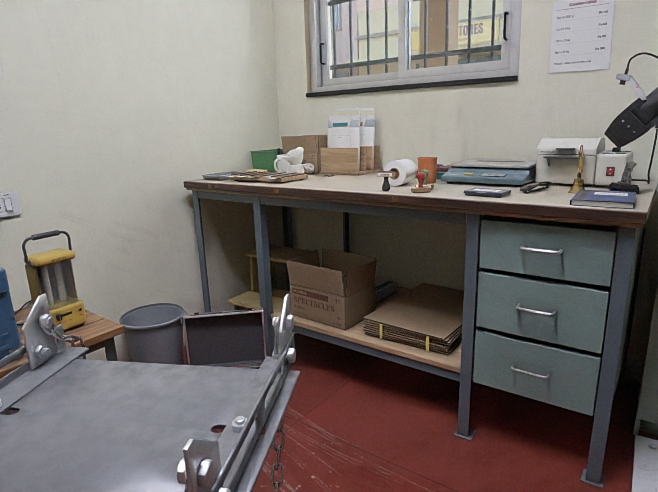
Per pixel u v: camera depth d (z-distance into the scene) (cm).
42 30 164.6
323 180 198.9
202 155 228.3
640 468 138.2
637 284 170.6
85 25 176.4
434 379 195.6
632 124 127.3
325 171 223.9
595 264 123.1
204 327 191.3
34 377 57.2
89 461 42.5
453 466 145.0
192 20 214.0
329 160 221.3
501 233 136.6
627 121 128.0
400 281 241.9
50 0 165.4
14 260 166.9
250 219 259.6
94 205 188.3
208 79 225.4
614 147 157.6
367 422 168.7
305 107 254.3
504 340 143.1
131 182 200.1
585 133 177.0
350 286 185.5
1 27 154.4
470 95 200.1
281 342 54.8
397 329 174.2
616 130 130.4
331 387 192.5
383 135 229.5
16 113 161.6
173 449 44.0
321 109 248.2
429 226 225.3
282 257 232.1
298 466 147.7
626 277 118.8
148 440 45.4
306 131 257.4
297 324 198.4
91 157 184.9
